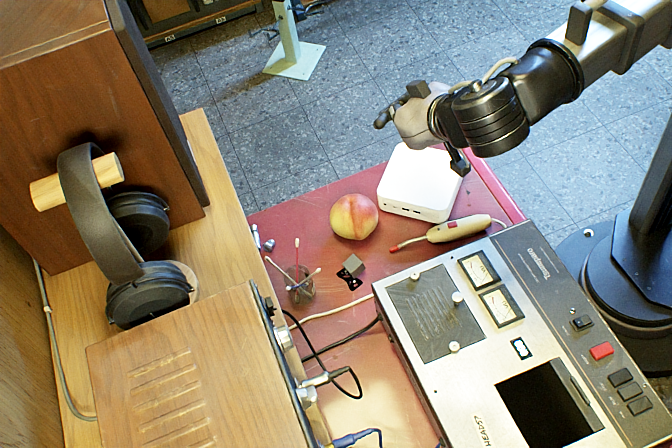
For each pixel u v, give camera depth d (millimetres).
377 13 2790
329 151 2406
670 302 1753
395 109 902
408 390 1011
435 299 988
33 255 813
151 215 751
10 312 729
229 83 2675
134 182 782
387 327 1026
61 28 635
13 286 765
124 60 655
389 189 1164
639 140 2248
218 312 676
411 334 962
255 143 2476
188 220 868
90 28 629
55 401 756
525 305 964
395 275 1019
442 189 1149
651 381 1802
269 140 2475
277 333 682
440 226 1130
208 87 2678
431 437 969
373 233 1177
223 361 646
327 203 1228
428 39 2661
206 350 655
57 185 617
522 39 2589
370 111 2488
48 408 729
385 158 2352
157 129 734
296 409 609
